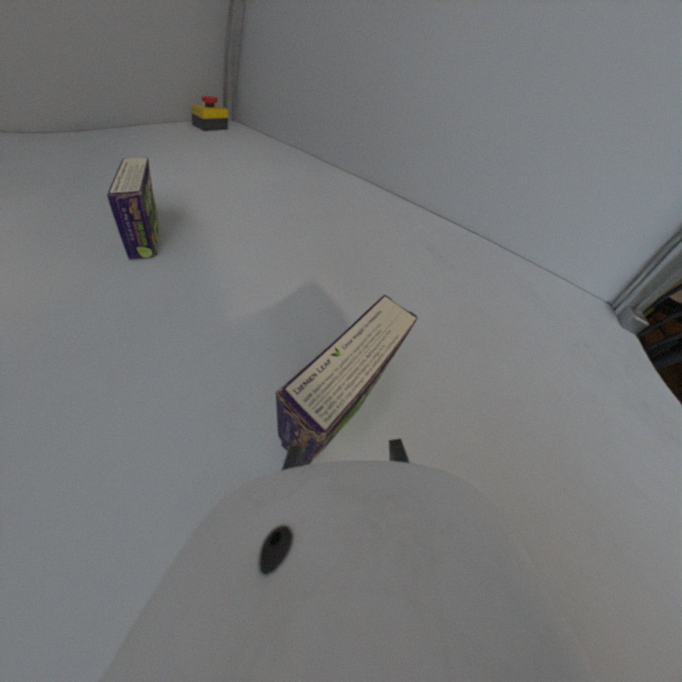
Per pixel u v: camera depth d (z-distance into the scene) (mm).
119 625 71
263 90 600
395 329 133
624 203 290
